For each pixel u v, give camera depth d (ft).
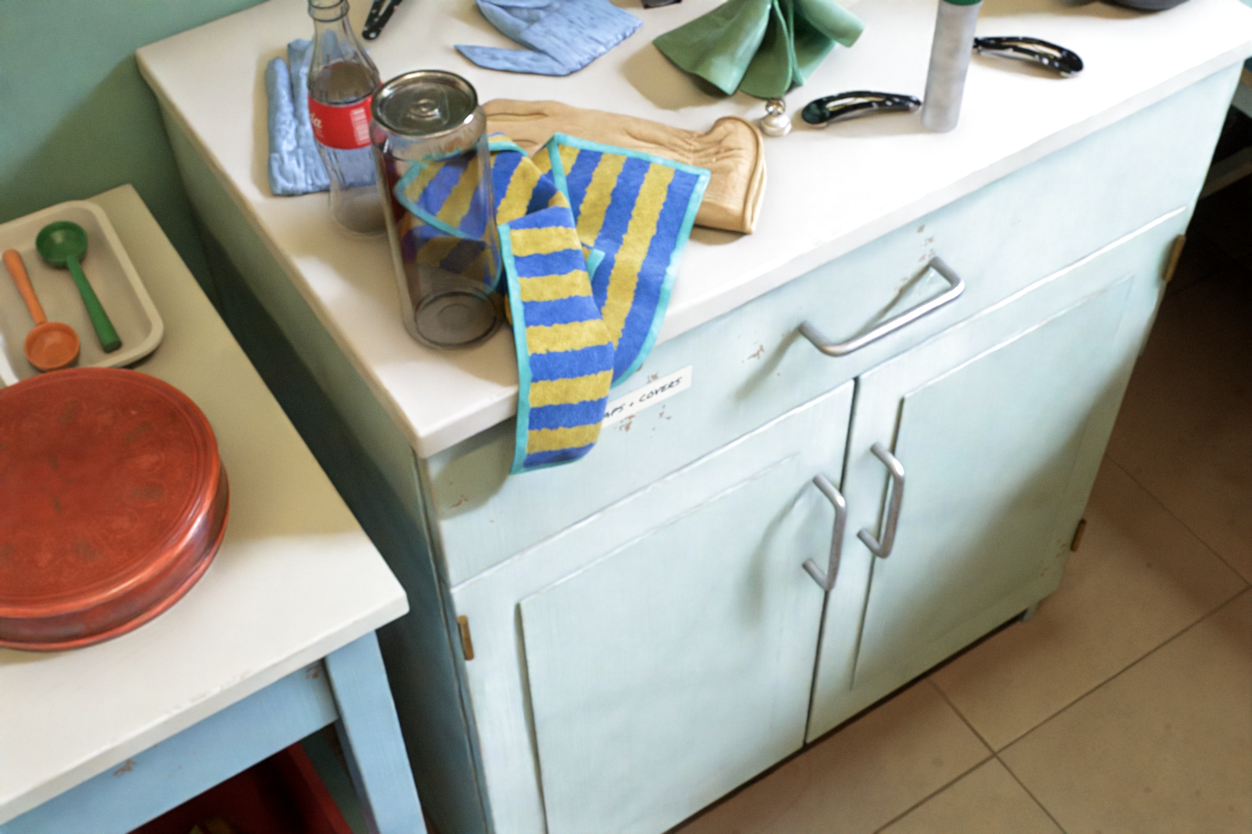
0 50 3.696
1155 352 6.931
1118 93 3.695
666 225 3.360
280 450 3.503
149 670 3.139
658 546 3.924
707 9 3.940
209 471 3.262
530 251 3.210
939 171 3.526
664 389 3.499
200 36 3.905
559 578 3.780
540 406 3.158
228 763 3.448
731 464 3.881
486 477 3.344
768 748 5.231
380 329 3.239
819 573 4.433
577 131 3.513
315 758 5.061
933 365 4.128
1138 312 4.618
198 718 3.130
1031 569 5.479
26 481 3.256
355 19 3.940
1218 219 7.480
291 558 3.311
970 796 5.568
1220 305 7.111
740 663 4.646
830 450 4.118
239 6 3.978
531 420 3.170
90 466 3.278
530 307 3.150
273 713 3.419
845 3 3.944
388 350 3.200
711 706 4.732
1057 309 4.315
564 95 3.727
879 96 3.642
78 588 3.075
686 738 4.783
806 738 5.382
